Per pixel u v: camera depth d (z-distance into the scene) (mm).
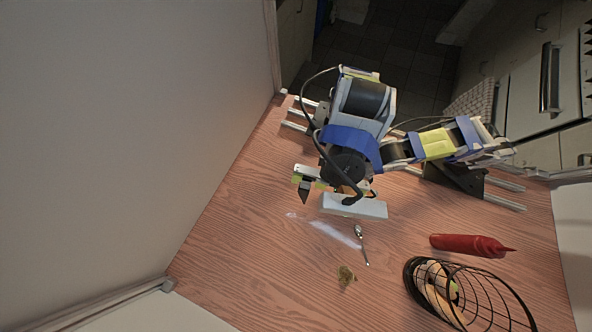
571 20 1049
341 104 253
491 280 568
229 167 705
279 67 719
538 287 565
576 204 609
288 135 766
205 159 541
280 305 542
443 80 1923
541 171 670
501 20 1565
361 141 219
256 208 650
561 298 558
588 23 921
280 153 733
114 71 269
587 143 752
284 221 632
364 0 2091
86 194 297
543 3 1269
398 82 1923
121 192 345
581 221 588
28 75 212
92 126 270
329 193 226
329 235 614
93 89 257
